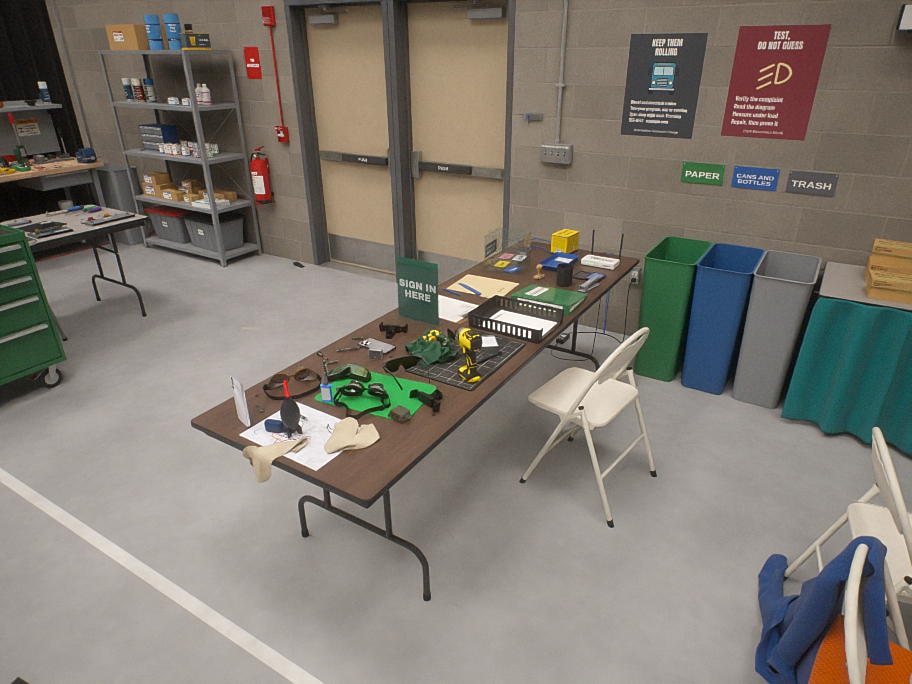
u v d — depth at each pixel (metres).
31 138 5.931
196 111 5.061
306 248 5.691
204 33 5.085
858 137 3.161
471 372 2.183
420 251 5.179
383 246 5.379
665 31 3.445
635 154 3.788
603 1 3.556
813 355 3.053
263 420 1.983
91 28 6.139
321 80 5.049
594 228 4.115
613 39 3.605
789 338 3.200
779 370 3.294
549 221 4.271
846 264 3.370
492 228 4.717
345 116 5.059
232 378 1.911
